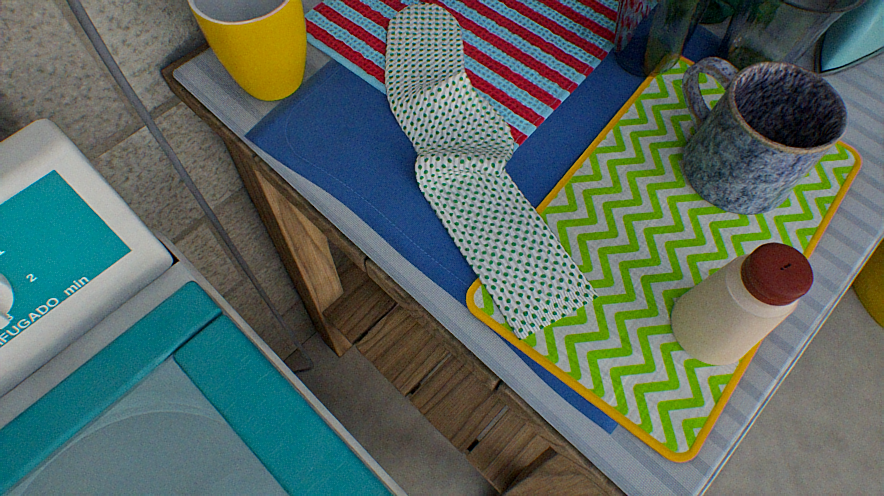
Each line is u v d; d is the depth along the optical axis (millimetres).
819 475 1241
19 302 472
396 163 533
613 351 453
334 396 1302
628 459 421
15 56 490
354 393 1306
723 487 1228
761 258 368
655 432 426
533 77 577
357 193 518
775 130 520
